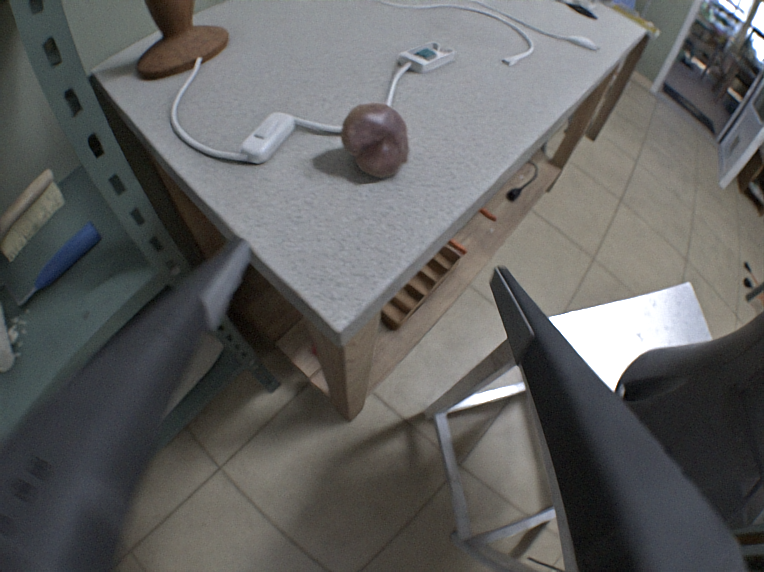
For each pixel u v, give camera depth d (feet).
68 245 1.153
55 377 0.992
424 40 1.325
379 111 0.807
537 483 2.972
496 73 1.233
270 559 2.464
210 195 0.828
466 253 3.591
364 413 3.243
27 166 1.210
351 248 0.782
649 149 5.954
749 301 4.322
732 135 6.066
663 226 4.846
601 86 3.207
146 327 0.210
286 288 0.748
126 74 1.155
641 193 5.163
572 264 4.256
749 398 0.575
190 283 0.265
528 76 1.260
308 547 2.571
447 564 2.561
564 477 0.188
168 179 1.913
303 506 2.765
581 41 1.561
